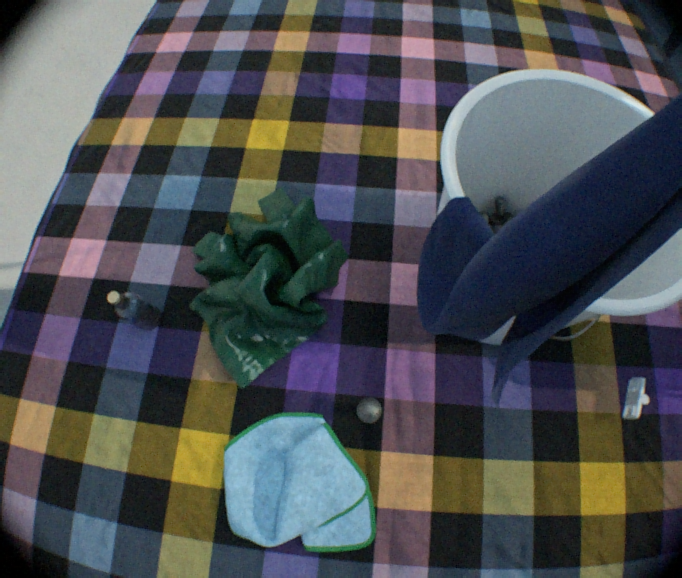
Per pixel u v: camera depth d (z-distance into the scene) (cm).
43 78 56.3
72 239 59.9
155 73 74.3
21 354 52.8
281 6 82.0
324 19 79.8
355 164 64.7
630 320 54.2
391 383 51.3
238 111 69.5
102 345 53.4
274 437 47.5
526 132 44.1
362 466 47.5
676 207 12.6
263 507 45.4
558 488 46.1
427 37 77.3
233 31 78.8
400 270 57.4
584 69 74.5
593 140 41.6
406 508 45.7
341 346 53.2
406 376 51.6
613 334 53.4
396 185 63.0
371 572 43.0
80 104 66.5
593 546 43.2
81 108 66.9
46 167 61.0
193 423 49.5
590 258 17.7
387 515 45.4
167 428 49.2
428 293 37.2
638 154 12.2
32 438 48.3
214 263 52.2
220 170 64.5
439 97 70.5
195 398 50.7
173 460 47.7
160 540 44.1
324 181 63.4
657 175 12.1
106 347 53.3
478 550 43.7
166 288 56.6
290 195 62.4
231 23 79.9
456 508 45.6
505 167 49.8
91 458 47.6
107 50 71.2
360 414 45.9
